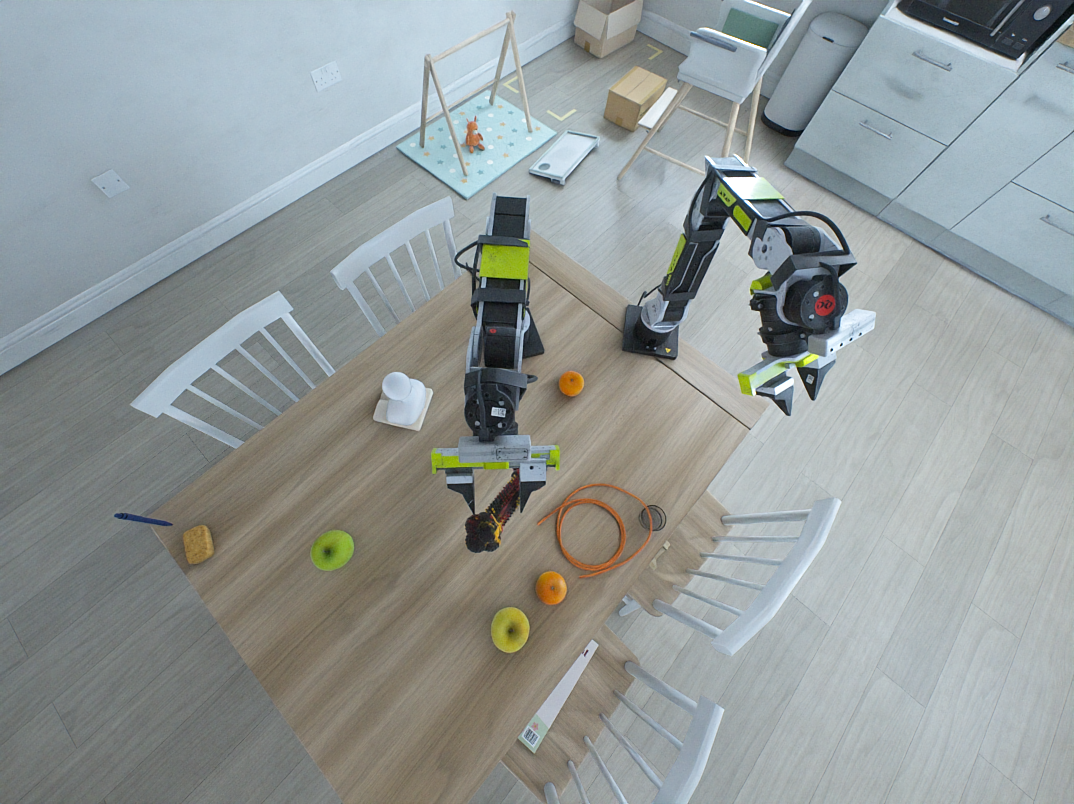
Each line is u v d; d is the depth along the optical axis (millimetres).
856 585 1586
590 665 1064
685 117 2685
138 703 1370
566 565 882
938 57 1789
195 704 1374
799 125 2577
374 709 772
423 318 1120
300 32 1828
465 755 749
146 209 1833
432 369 1059
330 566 787
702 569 1591
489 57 2634
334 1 1846
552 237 2239
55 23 1338
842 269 542
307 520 902
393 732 759
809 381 655
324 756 742
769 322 605
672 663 1464
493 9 2439
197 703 1375
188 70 1641
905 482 1755
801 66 2364
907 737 1399
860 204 2393
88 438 1719
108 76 1496
